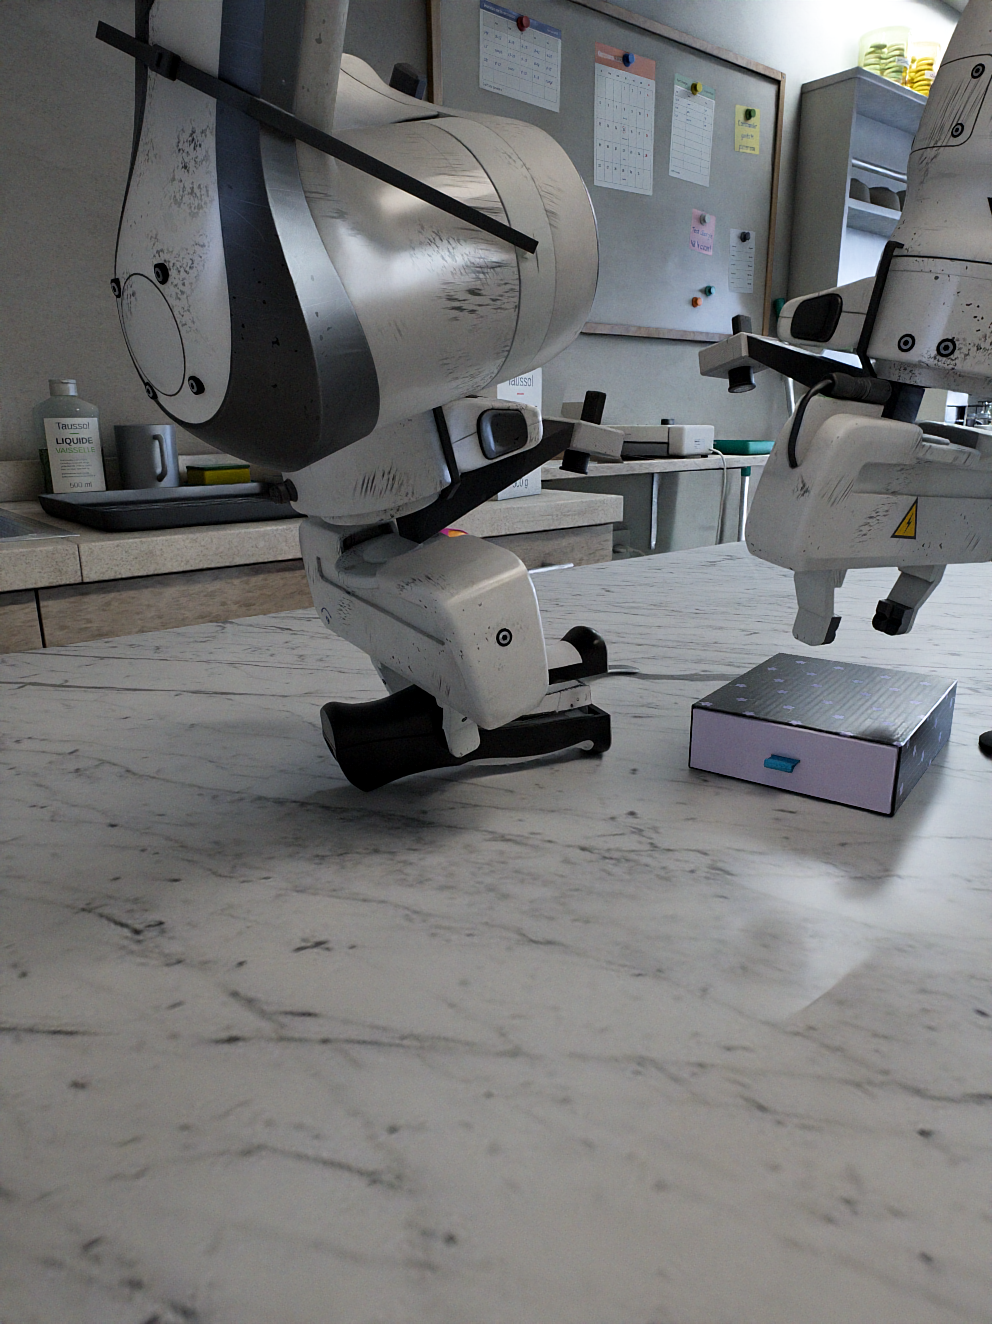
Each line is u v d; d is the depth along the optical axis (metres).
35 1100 0.275
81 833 0.452
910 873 0.407
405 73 0.342
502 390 1.272
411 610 0.436
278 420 0.271
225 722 0.616
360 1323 0.207
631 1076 0.283
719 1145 0.256
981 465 0.477
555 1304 0.211
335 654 0.791
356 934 0.362
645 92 1.969
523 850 0.431
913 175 0.423
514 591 0.400
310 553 0.520
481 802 0.485
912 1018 0.309
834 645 0.809
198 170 0.238
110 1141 0.259
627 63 1.913
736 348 0.534
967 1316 0.207
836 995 0.322
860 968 0.338
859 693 0.536
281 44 0.217
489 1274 0.218
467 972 0.337
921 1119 0.265
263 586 1.043
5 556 0.847
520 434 0.449
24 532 1.037
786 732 0.486
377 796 0.494
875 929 0.363
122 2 1.313
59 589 0.902
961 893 0.390
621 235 2.010
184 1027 0.308
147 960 0.346
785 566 0.429
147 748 0.568
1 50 1.233
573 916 0.374
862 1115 0.267
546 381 1.671
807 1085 0.279
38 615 0.906
